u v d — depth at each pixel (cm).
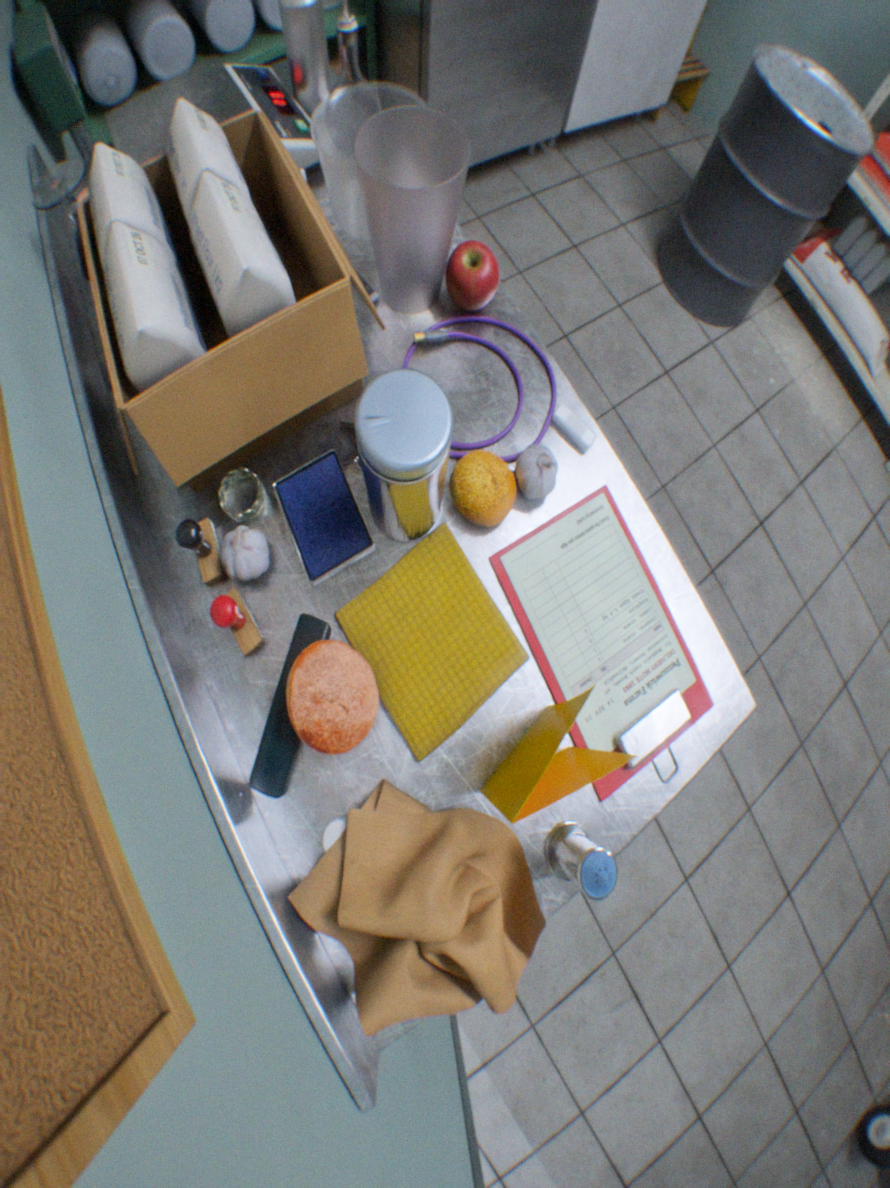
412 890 35.8
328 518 47.2
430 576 46.8
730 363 160.3
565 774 35.4
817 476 152.7
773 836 124.9
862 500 152.4
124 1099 13.4
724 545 143.8
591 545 48.9
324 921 37.5
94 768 24.4
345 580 47.2
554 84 143.0
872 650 139.6
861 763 130.9
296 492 47.6
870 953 117.4
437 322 54.5
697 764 45.2
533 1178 101.9
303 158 56.2
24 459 29.6
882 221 118.1
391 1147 32.4
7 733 17.5
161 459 38.3
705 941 117.9
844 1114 105.3
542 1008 112.8
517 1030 111.3
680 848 123.4
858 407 162.2
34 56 50.6
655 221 174.2
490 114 141.8
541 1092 107.7
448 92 127.0
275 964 33.3
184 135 35.7
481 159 156.9
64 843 18.1
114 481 42.3
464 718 44.3
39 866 16.1
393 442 34.9
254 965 30.4
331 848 39.9
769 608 140.3
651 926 118.5
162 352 33.3
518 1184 101.4
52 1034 12.6
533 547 48.5
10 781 16.5
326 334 39.3
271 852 39.9
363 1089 31.6
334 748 39.3
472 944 35.2
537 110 149.8
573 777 33.4
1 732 17.2
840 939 118.4
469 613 46.2
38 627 22.4
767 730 131.8
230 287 33.0
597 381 153.8
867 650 139.5
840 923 119.5
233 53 111.5
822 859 123.8
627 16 129.3
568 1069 109.3
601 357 156.1
